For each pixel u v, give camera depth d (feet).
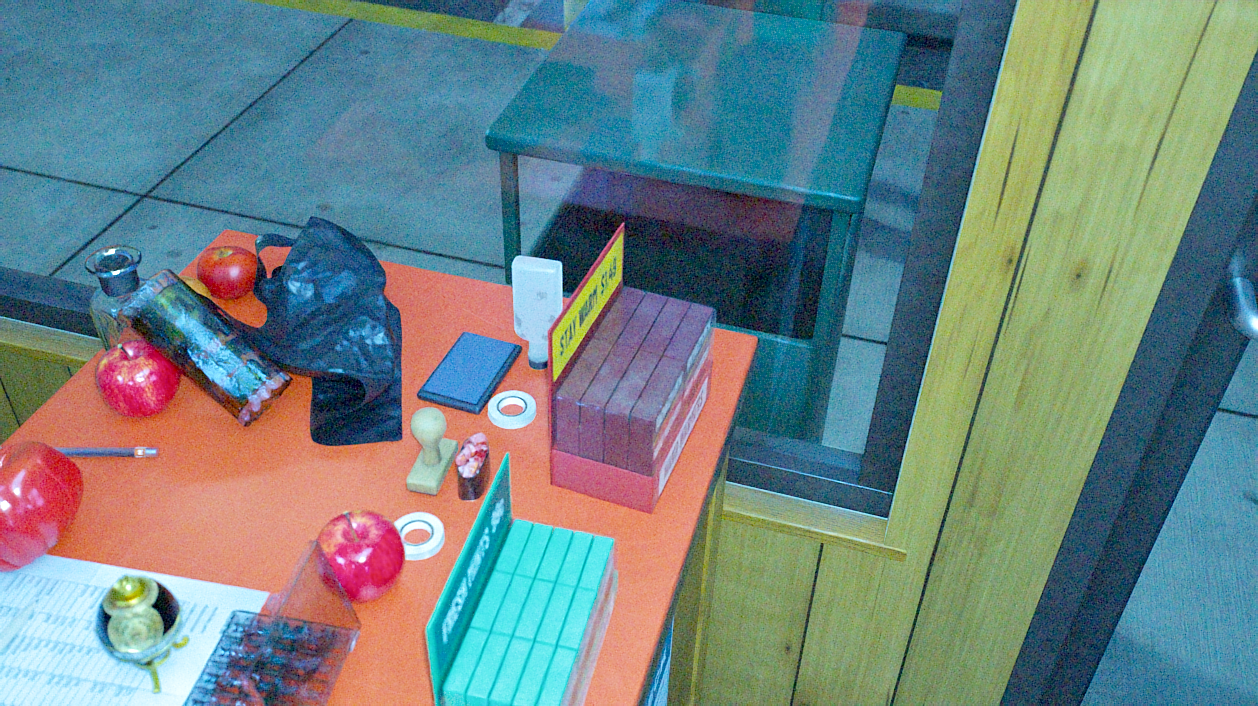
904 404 4.453
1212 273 3.605
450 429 3.760
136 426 3.736
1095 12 3.252
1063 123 3.465
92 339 5.594
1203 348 3.961
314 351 3.852
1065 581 4.545
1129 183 3.520
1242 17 3.157
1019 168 3.589
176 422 3.754
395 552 3.132
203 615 3.177
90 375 3.918
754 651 5.378
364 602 3.154
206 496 3.512
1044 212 3.653
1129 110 3.388
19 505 3.152
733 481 4.965
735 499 4.897
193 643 3.107
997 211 3.696
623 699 3.007
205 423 3.754
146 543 3.367
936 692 5.182
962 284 3.891
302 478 3.578
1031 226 3.694
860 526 4.799
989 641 4.889
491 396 3.869
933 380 4.162
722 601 5.230
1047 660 4.838
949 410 4.223
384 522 3.170
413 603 3.224
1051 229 3.681
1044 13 3.292
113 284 3.711
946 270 4.048
